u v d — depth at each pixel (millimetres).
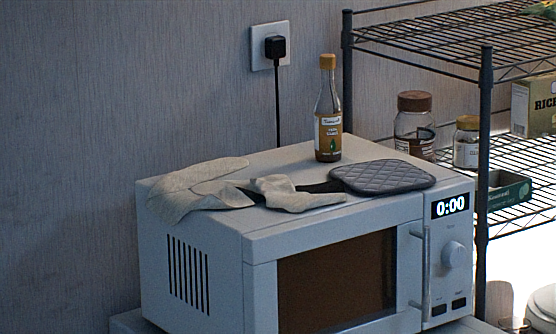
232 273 2186
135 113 2477
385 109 2815
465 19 2751
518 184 2554
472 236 2397
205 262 2245
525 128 2935
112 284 2535
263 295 2159
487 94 2389
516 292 3175
